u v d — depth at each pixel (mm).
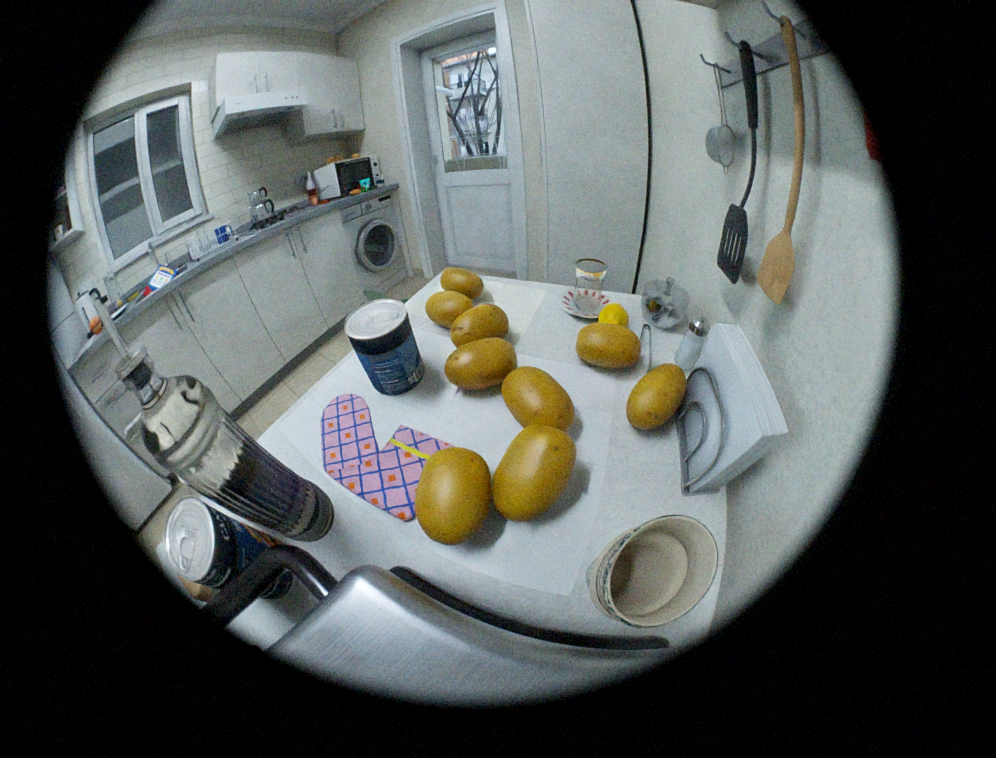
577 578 103
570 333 409
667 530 79
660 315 358
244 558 57
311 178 1798
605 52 629
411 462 235
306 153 1688
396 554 138
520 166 1529
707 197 355
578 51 672
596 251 1059
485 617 66
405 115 1675
